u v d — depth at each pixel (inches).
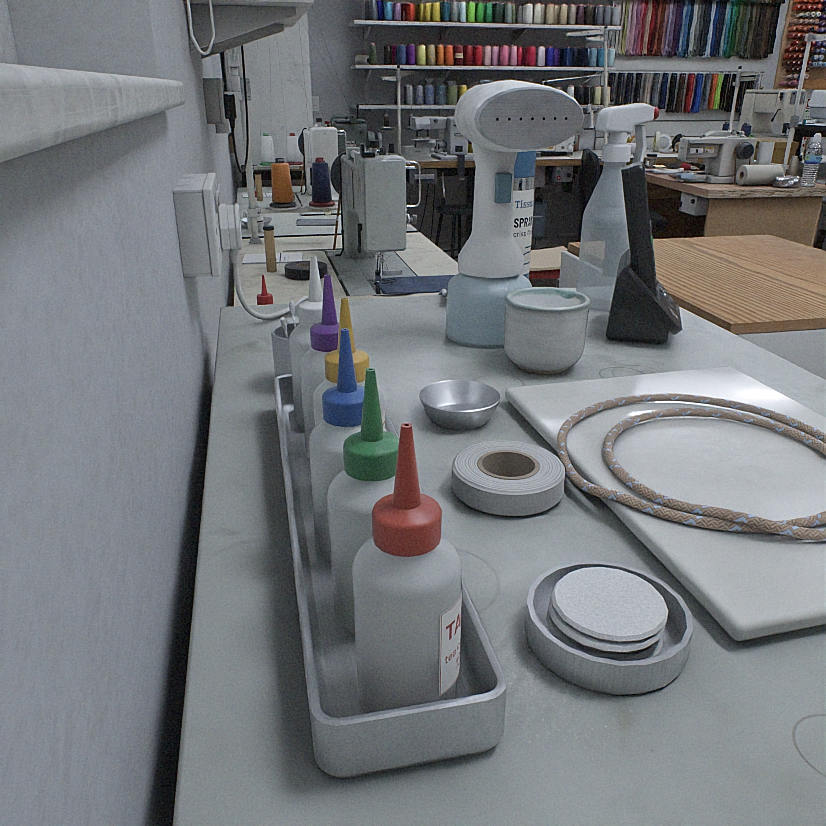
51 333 10.10
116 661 12.18
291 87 124.66
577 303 29.85
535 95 27.06
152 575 16.23
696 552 17.10
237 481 21.38
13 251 8.81
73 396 10.95
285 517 19.60
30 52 24.99
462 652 14.58
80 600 10.37
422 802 11.80
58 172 11.23
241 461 22.52
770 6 195.91
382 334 34.14
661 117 202.77
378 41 180.35
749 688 14.07
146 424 17.19
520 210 35.72
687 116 204.28
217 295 51.21
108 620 11.89
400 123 189.06
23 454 8.53
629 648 13.93
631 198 30.82
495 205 30.79
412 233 88.07
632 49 192.73
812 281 62.82
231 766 12.42
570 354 28.64
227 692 13.93
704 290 60.01
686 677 14.33
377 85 184.27
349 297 61.18
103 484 12.37
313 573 17.09
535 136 27.67
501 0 182.77
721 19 194.63
